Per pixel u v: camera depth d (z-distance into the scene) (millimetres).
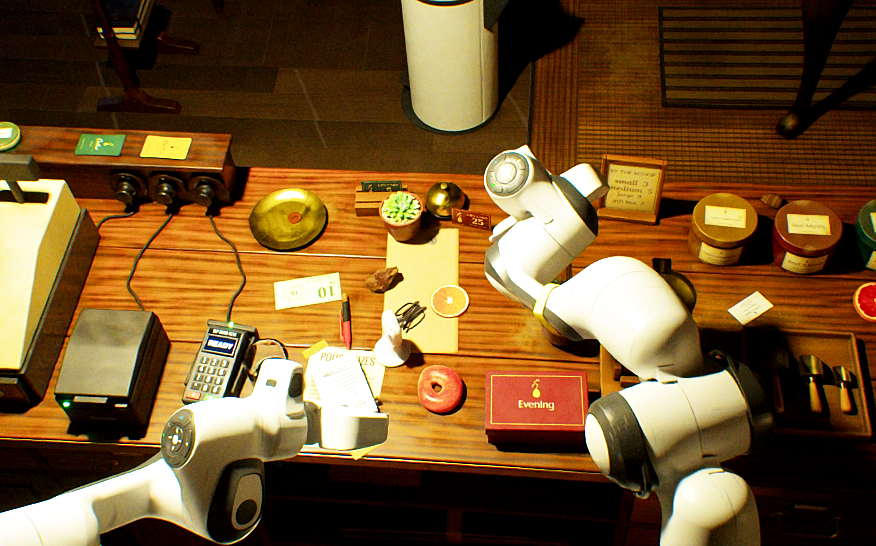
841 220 2151
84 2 4119
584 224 1489
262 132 3668
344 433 1397
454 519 2300
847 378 1928
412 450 1912
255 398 1384
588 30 3852
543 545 2315
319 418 1427
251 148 3626
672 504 1189
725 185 2222
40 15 4089
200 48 3934
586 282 1323
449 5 3158
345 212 2246
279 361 1415
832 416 1894
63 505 1201
